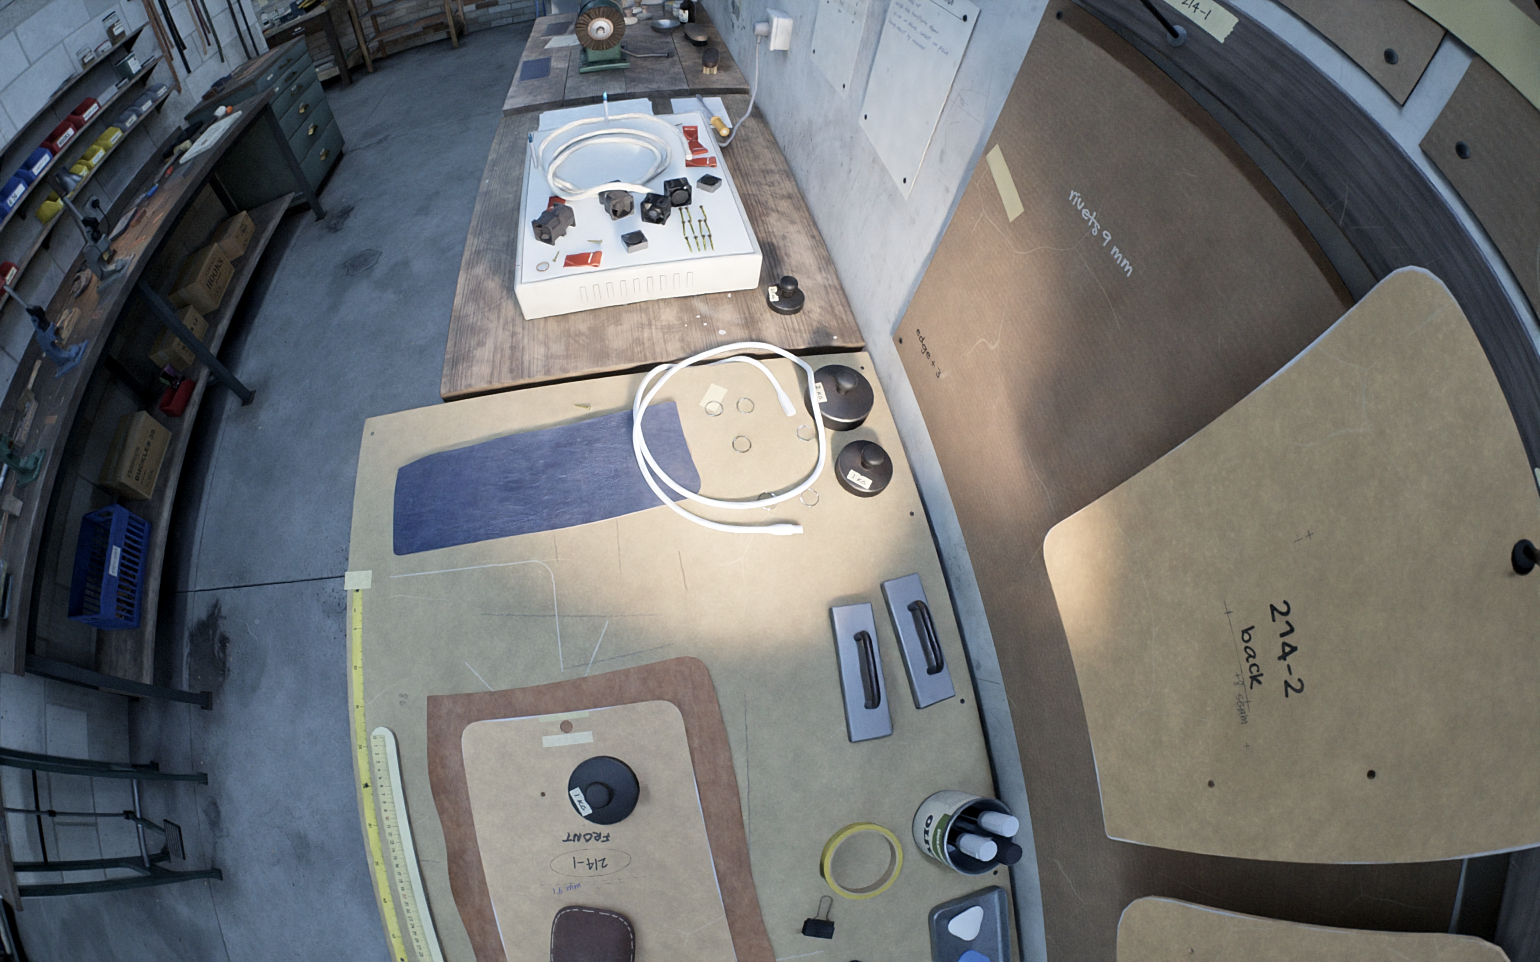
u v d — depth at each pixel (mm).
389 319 1816
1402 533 99
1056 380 409
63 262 735
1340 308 142
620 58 1197
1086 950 330
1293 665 160
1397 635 98
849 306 808
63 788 531
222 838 934
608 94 1124
